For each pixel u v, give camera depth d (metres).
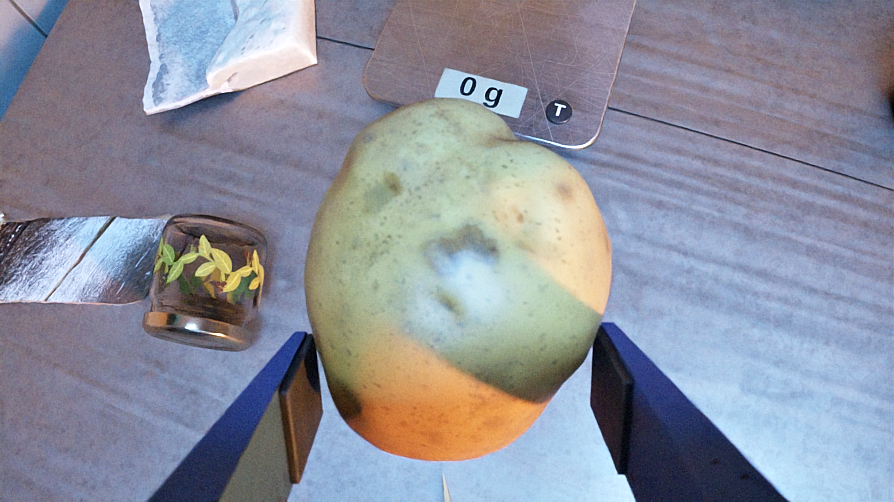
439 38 0.482
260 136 0.492
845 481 0.387
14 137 0.515
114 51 0.530
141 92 0.515
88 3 0.549
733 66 0.476
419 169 0.141
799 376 0.408
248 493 0.114
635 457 0.137
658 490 0.121
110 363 0.451
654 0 0.498
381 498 0.410
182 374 0.444
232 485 0.106
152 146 0.499
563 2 0.483
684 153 0.459
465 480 0.409
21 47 0.554
